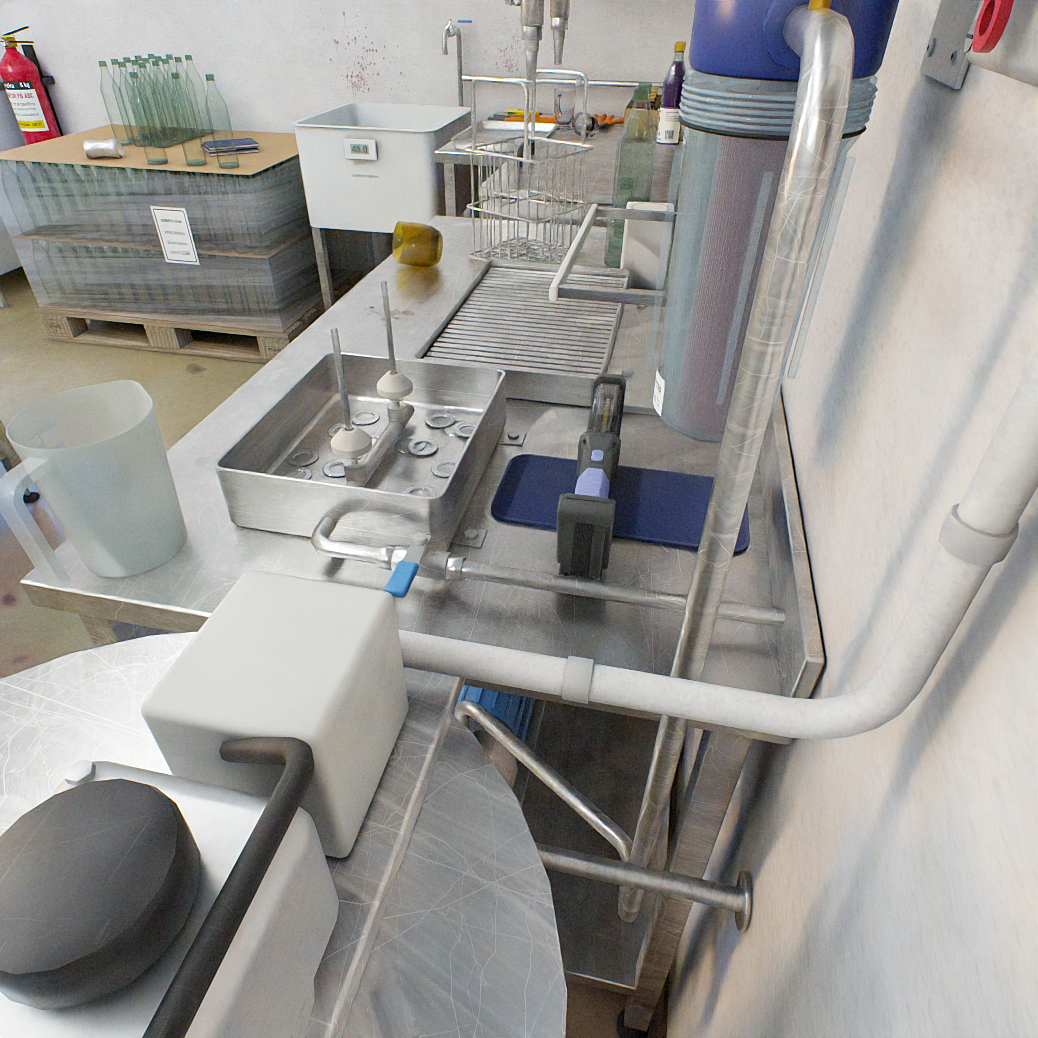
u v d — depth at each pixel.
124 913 0.194
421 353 0.988
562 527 0.634
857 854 0.405
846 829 0.428
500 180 1.418
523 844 0.354
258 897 0.226
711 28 0.428
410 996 0.301
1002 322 0.323
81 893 0.197
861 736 0.425
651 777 0.588
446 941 0.319
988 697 0.289
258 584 0.342
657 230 1.228
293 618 0.324
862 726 0.342
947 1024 0.285
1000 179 0.346
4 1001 0.201
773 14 0.384
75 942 0.187
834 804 0.456
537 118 2.712
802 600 0.559
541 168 1.814
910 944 0.326
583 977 0.999
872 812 0.392
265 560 0.698
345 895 0.317
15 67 3.144
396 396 0.817
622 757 1.275
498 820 0.364
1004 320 0.321
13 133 3.381
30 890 0.198
